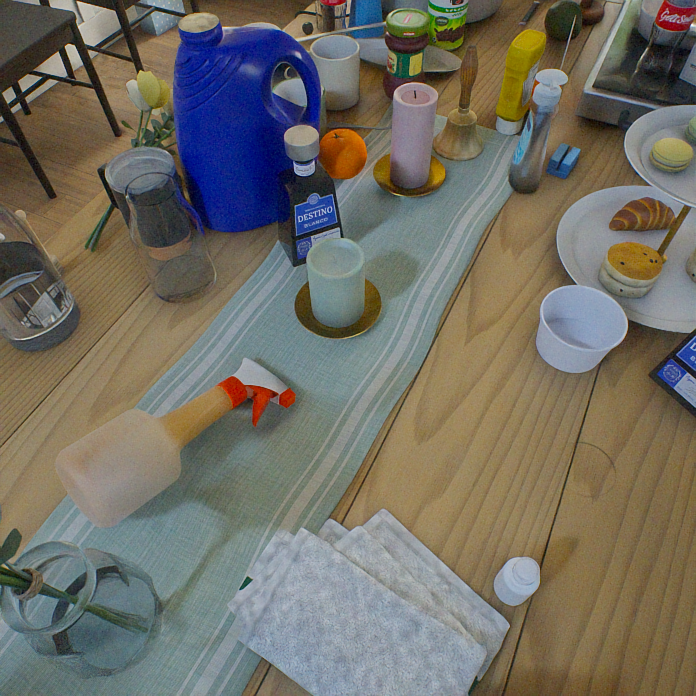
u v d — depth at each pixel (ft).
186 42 2.075
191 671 1.647
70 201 6.609
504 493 1.938
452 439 2.058
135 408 2.157
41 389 2.221
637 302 2.384
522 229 2.676
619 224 2.599
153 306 2.453
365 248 2.622
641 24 3.174
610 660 1.643
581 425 2.102
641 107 2.927
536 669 1.634
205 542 1.861
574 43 3.646
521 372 2.217
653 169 2.121
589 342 2.262
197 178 2.458
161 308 2.446
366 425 2.093
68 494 1.965
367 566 1.748
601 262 2.520
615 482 1.951
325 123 2.936
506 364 2.240
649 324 2.270
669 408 2.111
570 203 2.772
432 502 1.925
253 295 2.470
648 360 2.236
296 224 2.370
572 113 3.205
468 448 2.037
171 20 8.906
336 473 1.987
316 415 2.124
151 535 1.879
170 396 2.184
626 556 1.809
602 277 2.415
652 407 2.115
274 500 1.937
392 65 3.137
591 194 2.723
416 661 1.566
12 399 2.198
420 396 2.165
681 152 2.062
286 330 2.358
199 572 1.807
